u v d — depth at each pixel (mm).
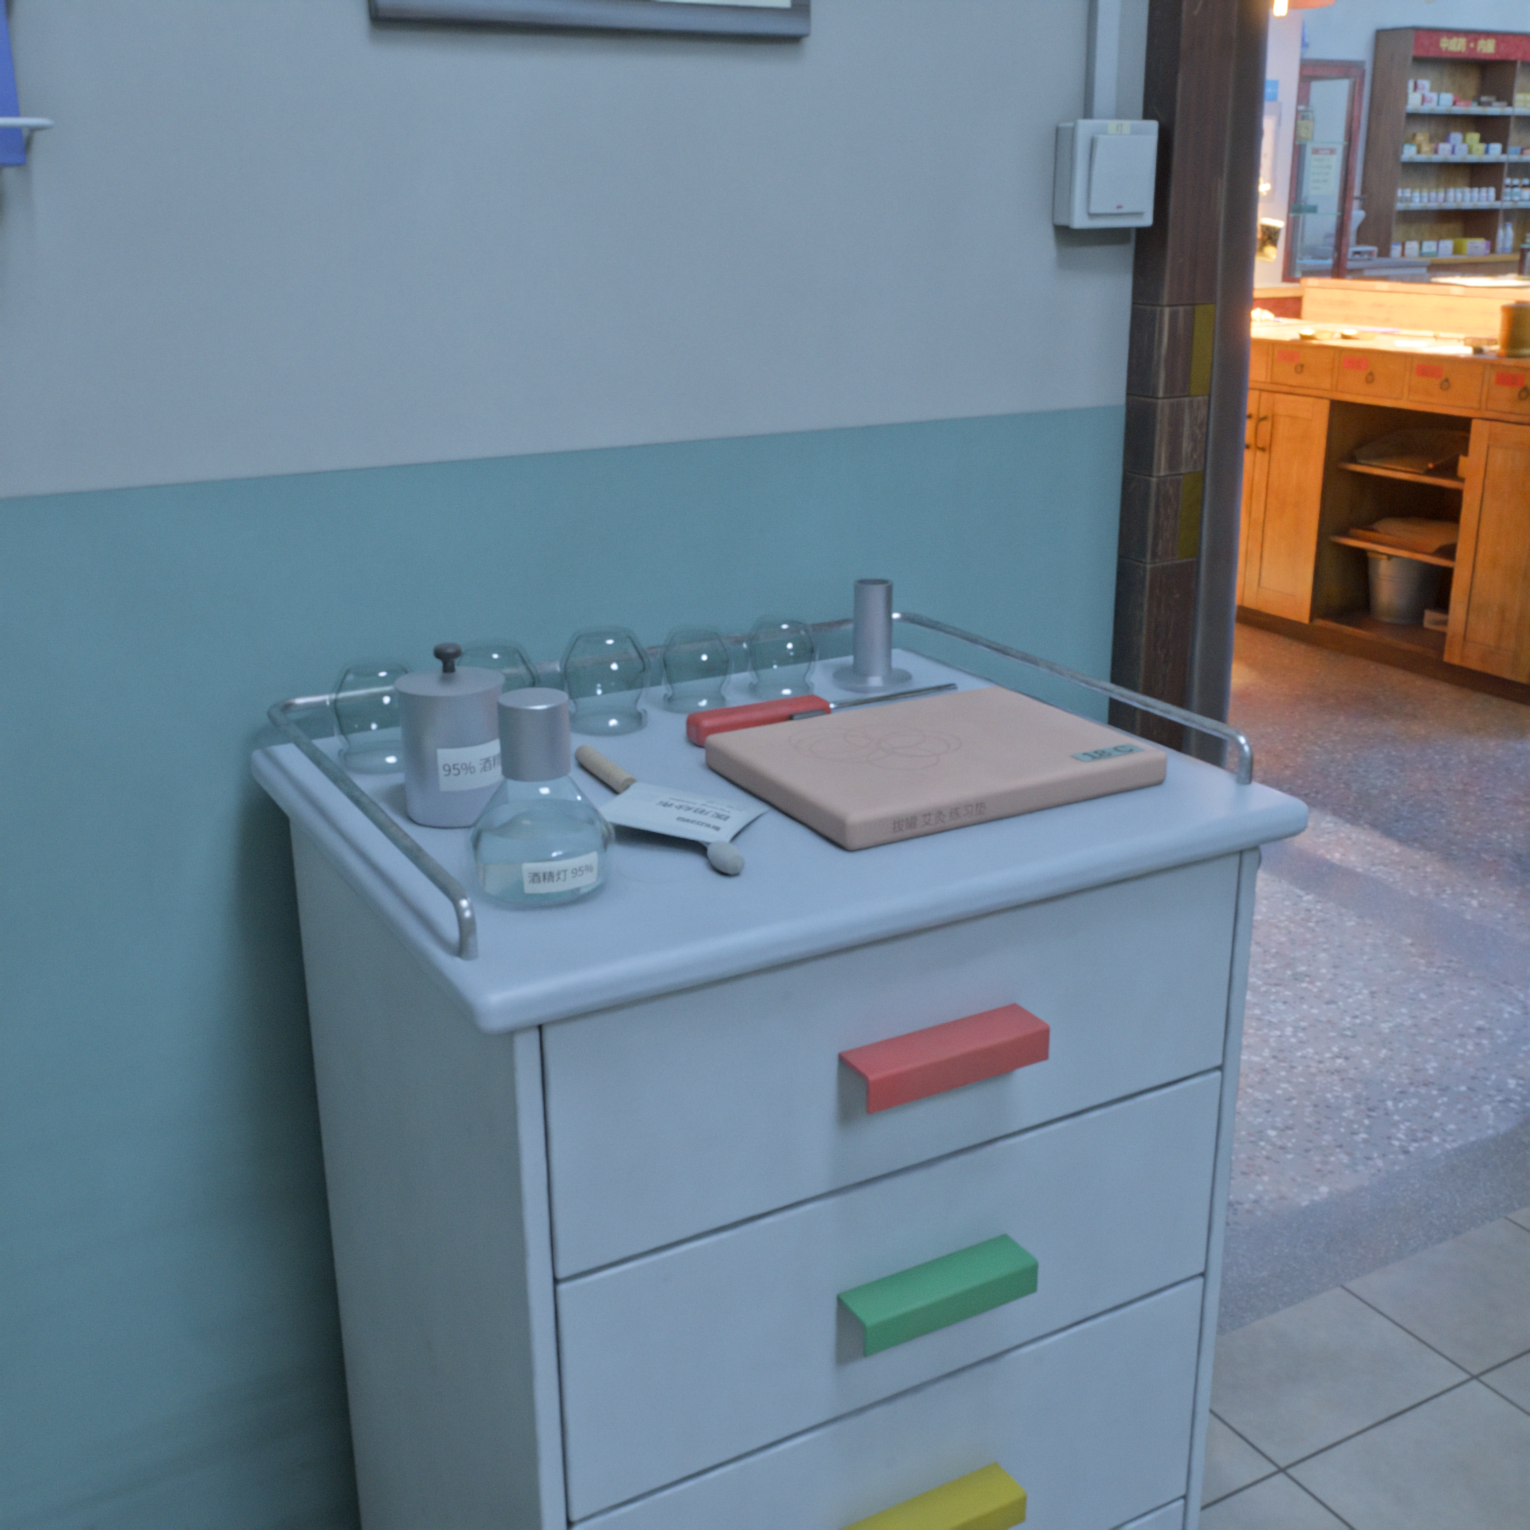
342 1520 1492
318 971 1260
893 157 1395
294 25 1147
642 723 1281
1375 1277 2149
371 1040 1153
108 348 1145
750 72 1315
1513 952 3051
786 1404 1054
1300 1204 2303
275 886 1304
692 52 1288
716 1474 1041
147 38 1106
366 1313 1308
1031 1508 1198
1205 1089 1166
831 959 975
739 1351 1023
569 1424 974
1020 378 1517
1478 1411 1913
